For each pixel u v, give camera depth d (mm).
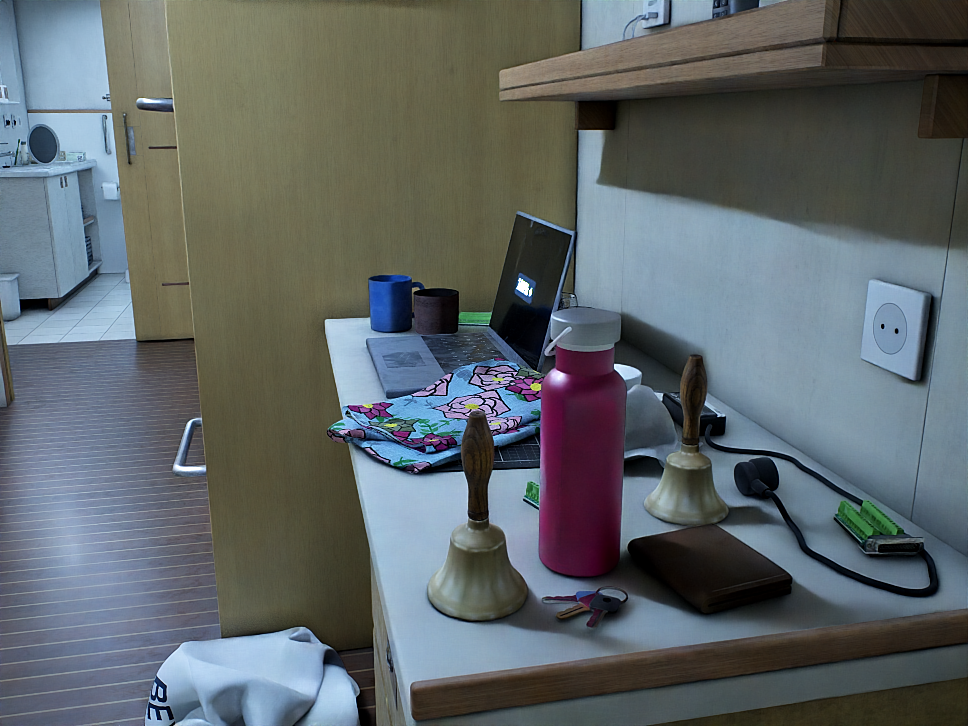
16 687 1828
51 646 1971
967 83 707
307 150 1667
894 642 641
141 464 3023
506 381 1227
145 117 4437
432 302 1564
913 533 835
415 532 839
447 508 891
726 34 765
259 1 1584
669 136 1358
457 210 1756
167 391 3845
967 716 689
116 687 1828
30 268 5421
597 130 1666
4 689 1822
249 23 1590
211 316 1707
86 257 6238
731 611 702
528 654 646
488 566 693
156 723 1661
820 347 999
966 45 654
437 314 1569
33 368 4210
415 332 1640
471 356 1406
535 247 1388
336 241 1721
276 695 1612
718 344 1240
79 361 4333
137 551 2408
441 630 677
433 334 1581
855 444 946
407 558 789
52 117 6530
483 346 1469
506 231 1789
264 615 1890
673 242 1365
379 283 1610
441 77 1685
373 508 891
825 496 918
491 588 695
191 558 2369
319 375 1782
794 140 1026
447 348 1457
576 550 745
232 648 1838
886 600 718
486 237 1783
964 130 717
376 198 1717
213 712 1588
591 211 1725
